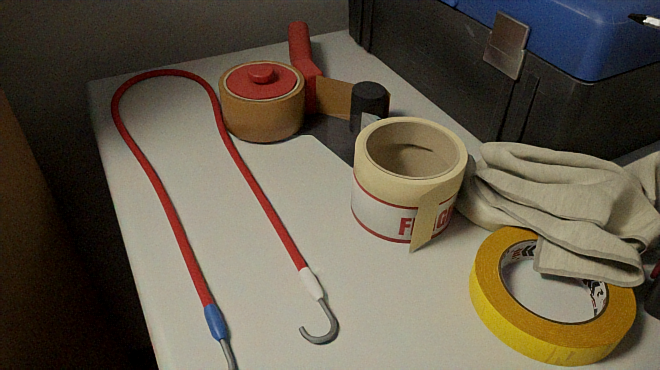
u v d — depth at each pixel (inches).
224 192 18.88
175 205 18.29
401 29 24.06
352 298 15.45
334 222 17.86
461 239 17.41
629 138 20.23
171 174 19.57
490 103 20.21
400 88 24.87
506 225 16.90
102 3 24.96
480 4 18.94
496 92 19.68
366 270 16.28
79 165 29.70
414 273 16.24
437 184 15.32
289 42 25.11
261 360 13.83
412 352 14.13
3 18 23.39
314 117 22.63
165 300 15.21
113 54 26.72
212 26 28.32
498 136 20.20
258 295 15.44
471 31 19.78
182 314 14.86
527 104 18.22
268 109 19.91
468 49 20.29
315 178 19.61
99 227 33.06
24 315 20.60
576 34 15.76
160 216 17.85
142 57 27.54
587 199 16.46
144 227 17.43
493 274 15.09
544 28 16.73
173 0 26.47
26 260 20.01
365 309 15.16
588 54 15.62
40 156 28.25
